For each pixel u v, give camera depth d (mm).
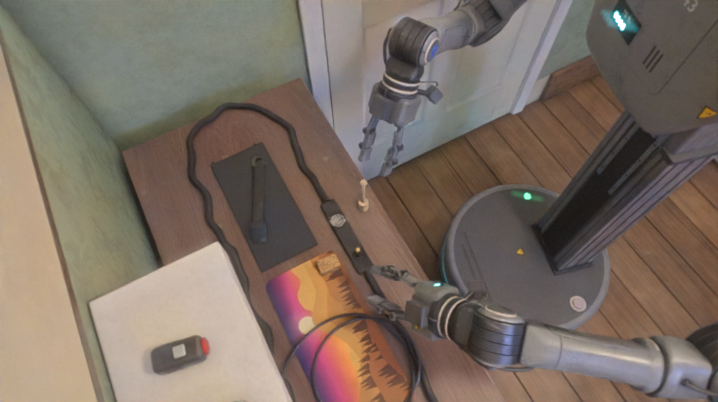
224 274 570
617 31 739
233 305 553
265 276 944
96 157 921
